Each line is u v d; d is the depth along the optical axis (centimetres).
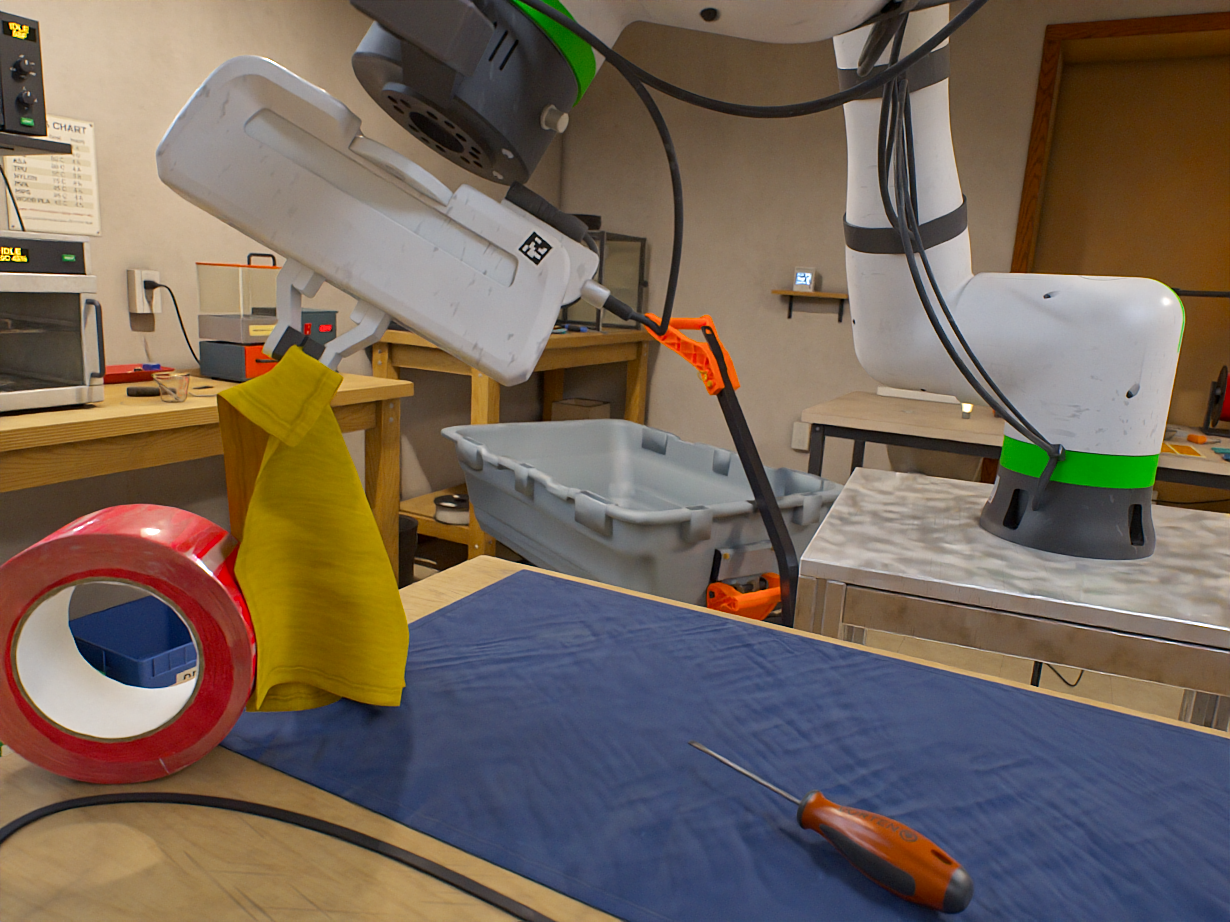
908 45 75.2
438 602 64.4
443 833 37.9
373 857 36.3
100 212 223.2
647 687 52.6
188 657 204.8
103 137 221.1
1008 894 36.1
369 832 37.8
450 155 45.2
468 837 37.8
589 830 38.7
